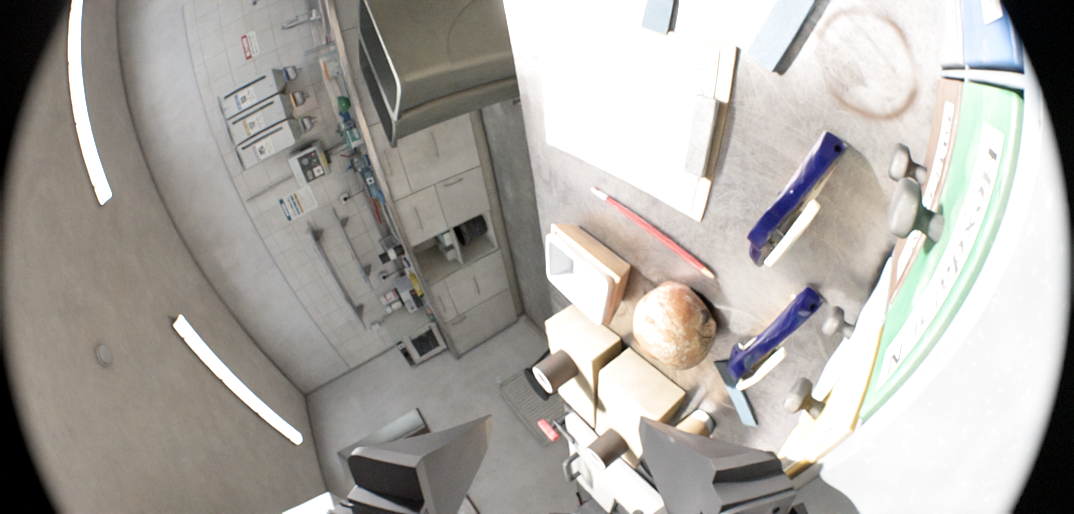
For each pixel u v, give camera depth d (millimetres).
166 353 1103
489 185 2735
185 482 745
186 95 1298
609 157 339
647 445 143
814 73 137
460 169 2449
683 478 104
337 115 2191
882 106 106
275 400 2331
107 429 388
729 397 343
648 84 252
